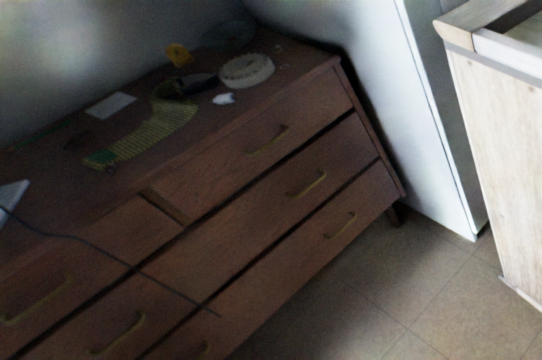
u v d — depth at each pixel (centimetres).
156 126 83.1
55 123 90.4
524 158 68.5
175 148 78.6
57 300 71.6
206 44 102.4
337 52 101.2
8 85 84.7
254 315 107.7
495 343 118.7
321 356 122.7
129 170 75.8
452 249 142.0
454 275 135.2
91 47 92.3
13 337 68.9
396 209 157.4
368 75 100.3
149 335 87.4
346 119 105.2
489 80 60.3
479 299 128.4
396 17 77.2
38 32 85.0
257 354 125.7
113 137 83.8
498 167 77.8
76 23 88.8
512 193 81.2
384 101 105.4
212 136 80.5
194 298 92.1
